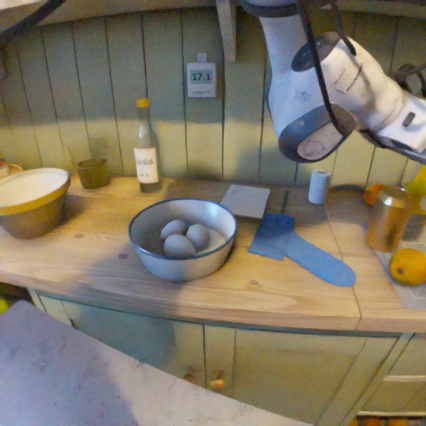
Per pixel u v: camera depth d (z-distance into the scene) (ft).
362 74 0.990
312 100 1.106
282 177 2.473
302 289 1.393
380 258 1.565
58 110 2.473
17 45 2.210
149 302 1.377
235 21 1.862
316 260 1.573
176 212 1.868
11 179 1.950
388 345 1.404
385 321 1.215
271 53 1.301
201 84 2.143
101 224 1.942
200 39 2.025
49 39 2.156
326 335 1.423
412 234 1.770
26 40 2.180
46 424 0.755
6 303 2.185
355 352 1.465
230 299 1.347
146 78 2.248
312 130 1.142
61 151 2.684
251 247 1.690
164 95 2.279
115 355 1.001
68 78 2.311
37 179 2.047
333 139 1.175
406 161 2.227
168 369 1.862
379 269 1.497
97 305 1.585
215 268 1.486
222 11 1.488
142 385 0.901
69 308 1.664
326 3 0.837
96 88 2.325
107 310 1.597
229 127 2.332
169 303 1.356
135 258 1.621
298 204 2.181
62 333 1.074
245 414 0.814
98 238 1.793
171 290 1.401
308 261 1.567
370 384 1.609
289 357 1.591
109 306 1.568
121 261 1.595
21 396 0.825
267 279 1.465
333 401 1.769
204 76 2.109
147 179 2.273
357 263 1.552
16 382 0.867
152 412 0.818
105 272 1.510
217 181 2.569
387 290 1.351
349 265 1.540
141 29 2.043
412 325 1.206
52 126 2.563
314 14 1.816
